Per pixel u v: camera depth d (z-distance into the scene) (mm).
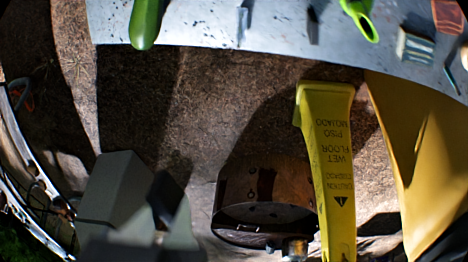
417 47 350
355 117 1538
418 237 617
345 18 369
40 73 1457
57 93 1597
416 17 327
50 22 1153
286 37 410
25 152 1413
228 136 1766
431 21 316
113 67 1420
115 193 1705
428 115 660
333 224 952
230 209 2187
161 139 1854
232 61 1346
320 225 1051
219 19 397
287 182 1715
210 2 376
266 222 2313
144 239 218
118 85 1518
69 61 1389
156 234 2270
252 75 1399
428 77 413
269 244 1974
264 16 387
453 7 259
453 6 257
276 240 2033
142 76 1458
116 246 158
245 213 2212
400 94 839
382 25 363
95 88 1546
